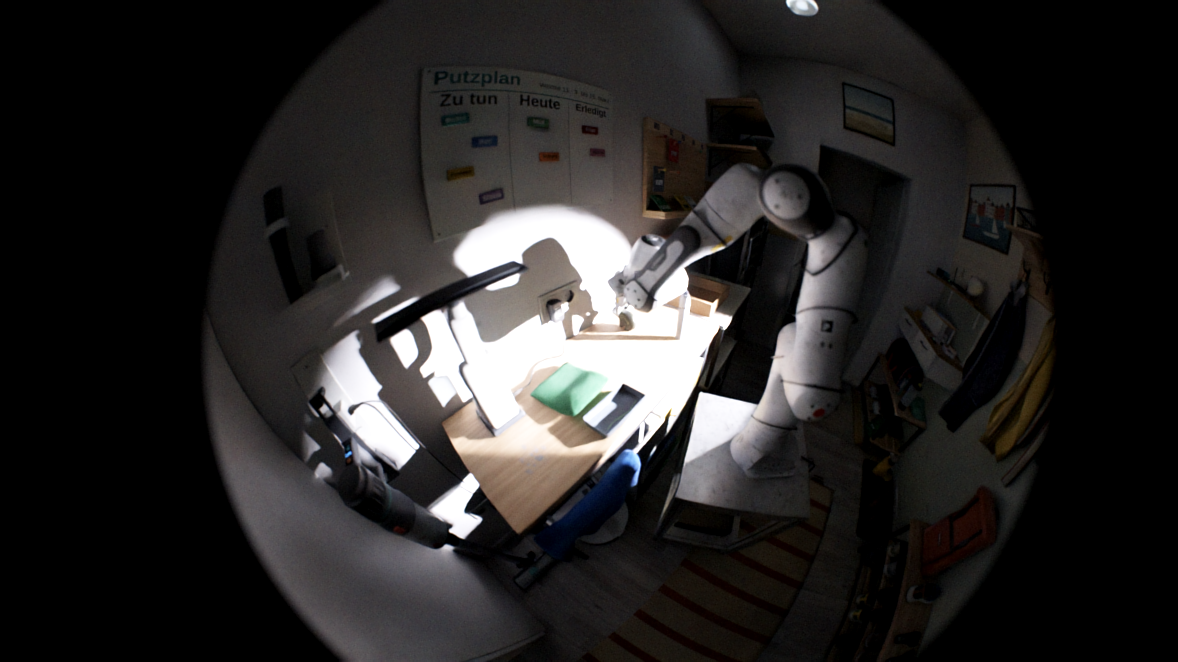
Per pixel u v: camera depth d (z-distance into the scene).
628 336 0.830
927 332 0.803
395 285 0.330
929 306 0.870
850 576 0.524
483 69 0.217
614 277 0.683
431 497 0.509
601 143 0.565
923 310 1.018
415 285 0.368
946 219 0.555
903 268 1.051
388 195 0.244
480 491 0.687
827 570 0.619
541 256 0.611
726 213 0.371
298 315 0.151
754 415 0.544
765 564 0.762
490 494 0.379
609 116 0.528
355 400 0.296
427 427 0.476
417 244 0.340
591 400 0.600
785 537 0.858
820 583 0.572
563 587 0.729
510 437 0.497
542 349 0.744
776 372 0.480
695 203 1.074
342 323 0.247
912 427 0.926
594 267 0.795
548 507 0.375
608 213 0.741
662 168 0.794
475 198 0.388
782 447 0.510
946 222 0.567
